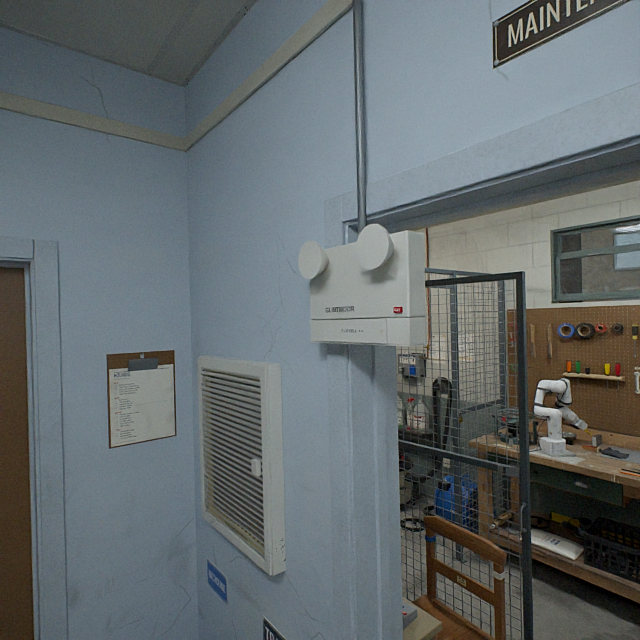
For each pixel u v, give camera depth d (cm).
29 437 133.8
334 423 93.4
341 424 91.6
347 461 90.5
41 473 129.5
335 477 93.6
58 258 134.1
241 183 127.1
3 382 132.6
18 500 134.6
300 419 105.8
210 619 151.9
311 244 86.8
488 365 349.8
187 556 158.9
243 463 119.9
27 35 129.6
